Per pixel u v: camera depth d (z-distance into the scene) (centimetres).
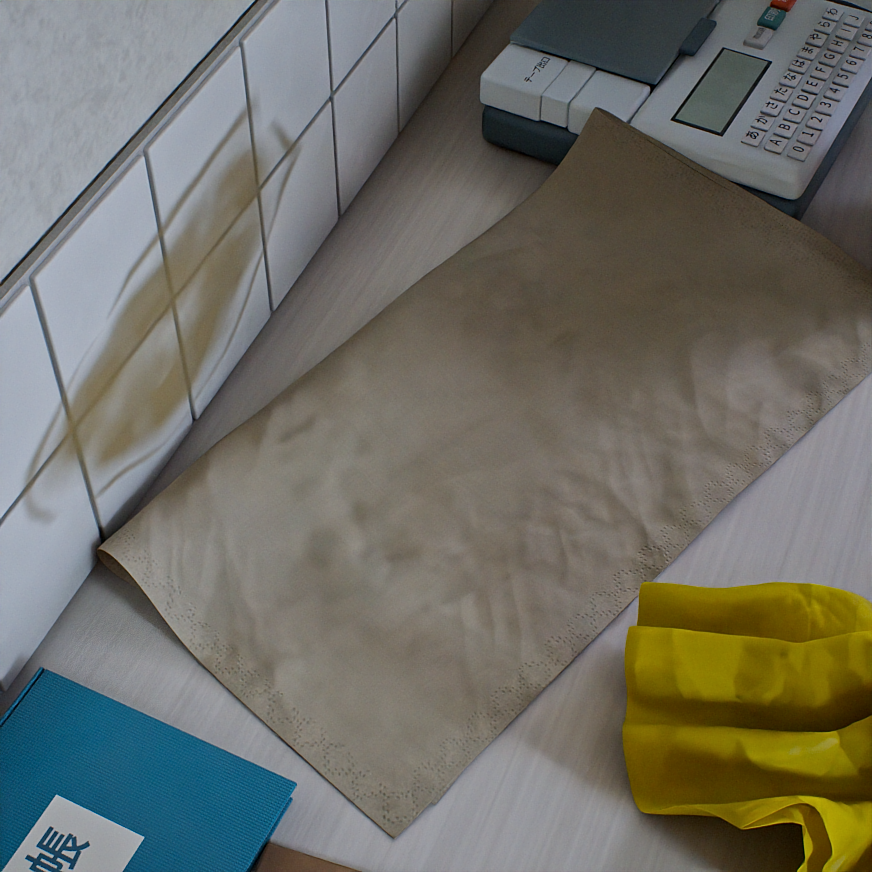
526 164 82.8
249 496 64.9
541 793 56.7
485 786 56.9
